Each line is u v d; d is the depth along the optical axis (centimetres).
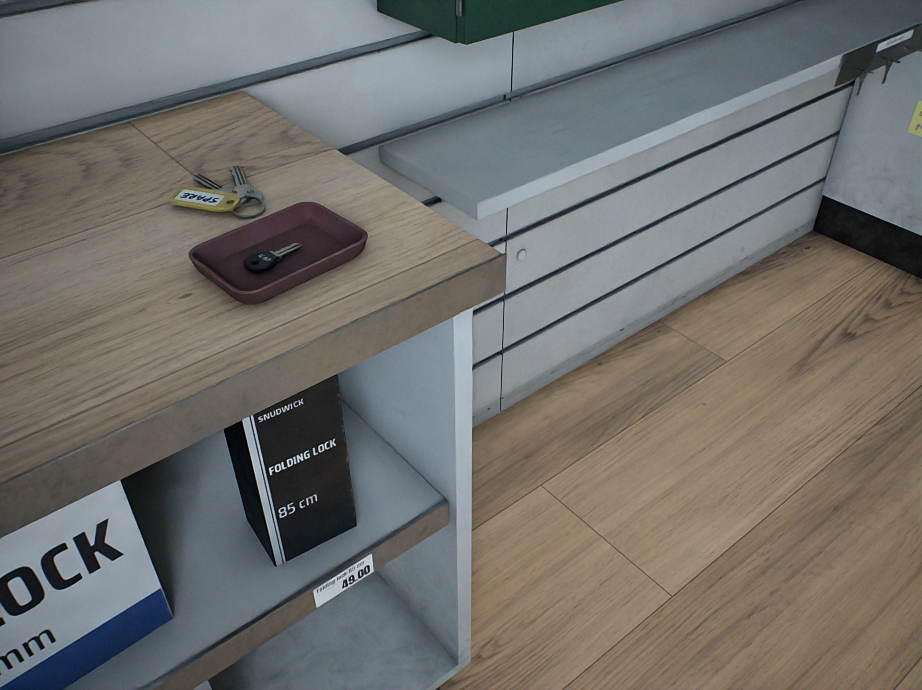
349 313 49.1
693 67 108.1
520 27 76.5
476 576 107.8
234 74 75.6
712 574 107.8
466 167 85.9
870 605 104.1
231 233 53.8
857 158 160.6
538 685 96.0
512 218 110.7
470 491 71.6
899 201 157.5
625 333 145.9
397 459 76.1
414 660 87.7
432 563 81.3
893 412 131.7
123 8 66.7
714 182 140.2
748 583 106.7
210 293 50.8
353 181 62.2
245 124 70.5
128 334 47.6
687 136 128.1
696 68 107.8
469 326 60.2
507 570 108.5
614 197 123.5
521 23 76.3
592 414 131.7
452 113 96.2
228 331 47.7
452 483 70.1
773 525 114.1
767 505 116.9
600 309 136.5
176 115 72.1
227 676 86.4
